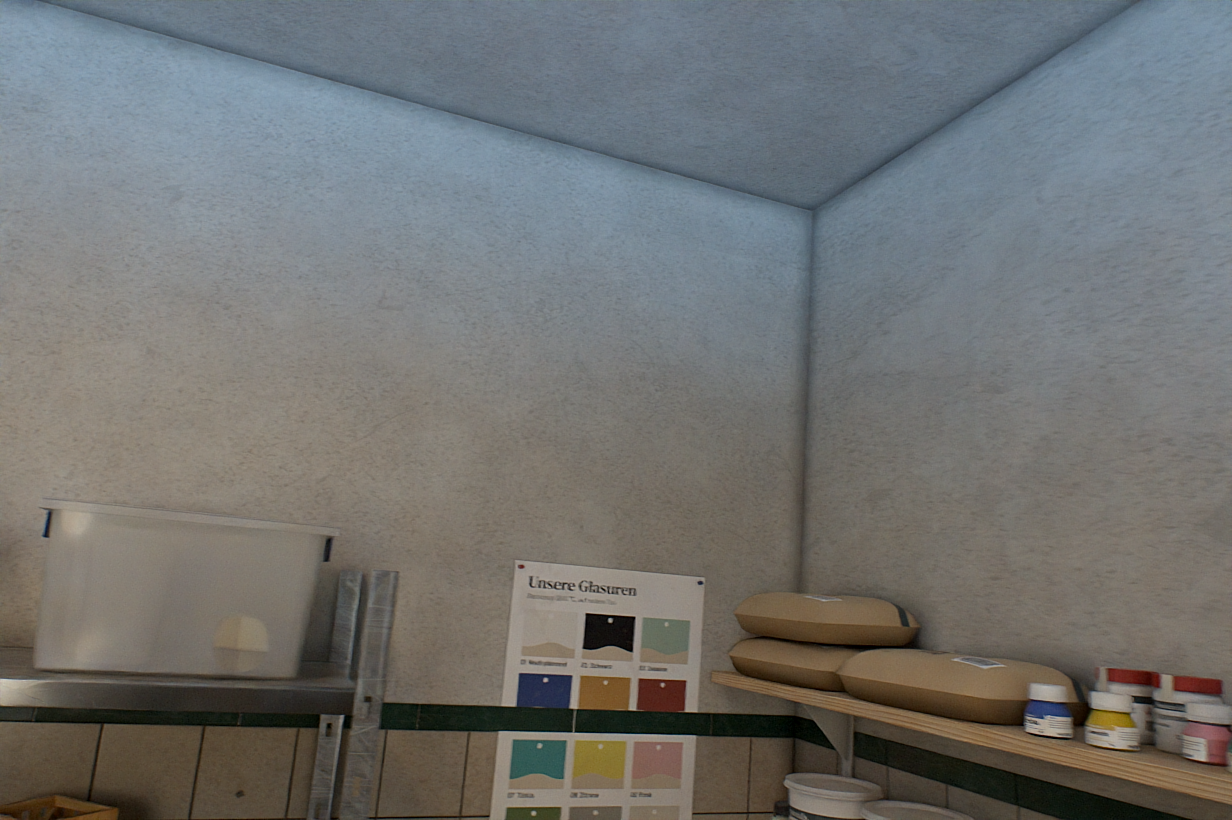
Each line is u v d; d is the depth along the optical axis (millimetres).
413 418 1710
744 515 1951
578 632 1763
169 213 1604
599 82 1693
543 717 1708
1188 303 1218
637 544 1844
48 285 1512
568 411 1834
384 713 1601
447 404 1740
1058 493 1370
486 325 1797
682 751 1806
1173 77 1292
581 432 1837
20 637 1416
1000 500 1476
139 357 1547
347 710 1158
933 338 1688
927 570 1610
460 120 1849
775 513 1982
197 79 1660
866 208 1953
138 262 1571
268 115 1700
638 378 1908
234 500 1567
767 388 2028
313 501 1617
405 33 1589
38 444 1468
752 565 1939
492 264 1823
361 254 1724
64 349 1505
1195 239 1222
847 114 1734
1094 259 1373
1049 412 1409
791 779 1573
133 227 1577
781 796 1875
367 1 1510
